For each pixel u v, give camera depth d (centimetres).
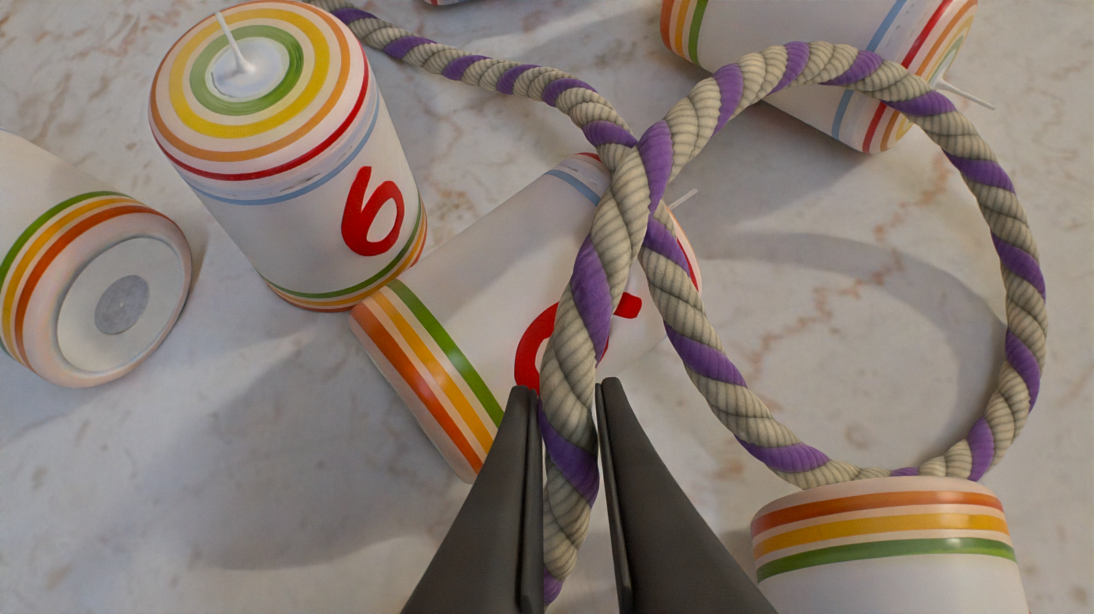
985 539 16.2
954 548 15.9
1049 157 25.0
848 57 19.4
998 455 20.6
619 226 14.5
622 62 27.9
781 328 23.4
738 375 18.2
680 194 25.5
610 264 14.3
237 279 25.5
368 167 20.4
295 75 18.9
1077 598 19.9
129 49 30.0
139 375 24.4
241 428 23.4
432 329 18.6
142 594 21.7
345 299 23.8
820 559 16.5
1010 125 25.6
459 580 9.9
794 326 23.4
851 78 19.8
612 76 27.7
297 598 21.3
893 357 22.8
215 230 26.4
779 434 18.3
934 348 22.8
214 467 23.0
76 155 28.1
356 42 19.8
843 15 22.0
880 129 22.7
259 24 19.7
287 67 19.1
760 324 23.5
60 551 22.4
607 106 20.5
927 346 22.8
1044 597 19.9
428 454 22.7
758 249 24.5
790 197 25.2
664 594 9.3
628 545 10.6
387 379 20.0
